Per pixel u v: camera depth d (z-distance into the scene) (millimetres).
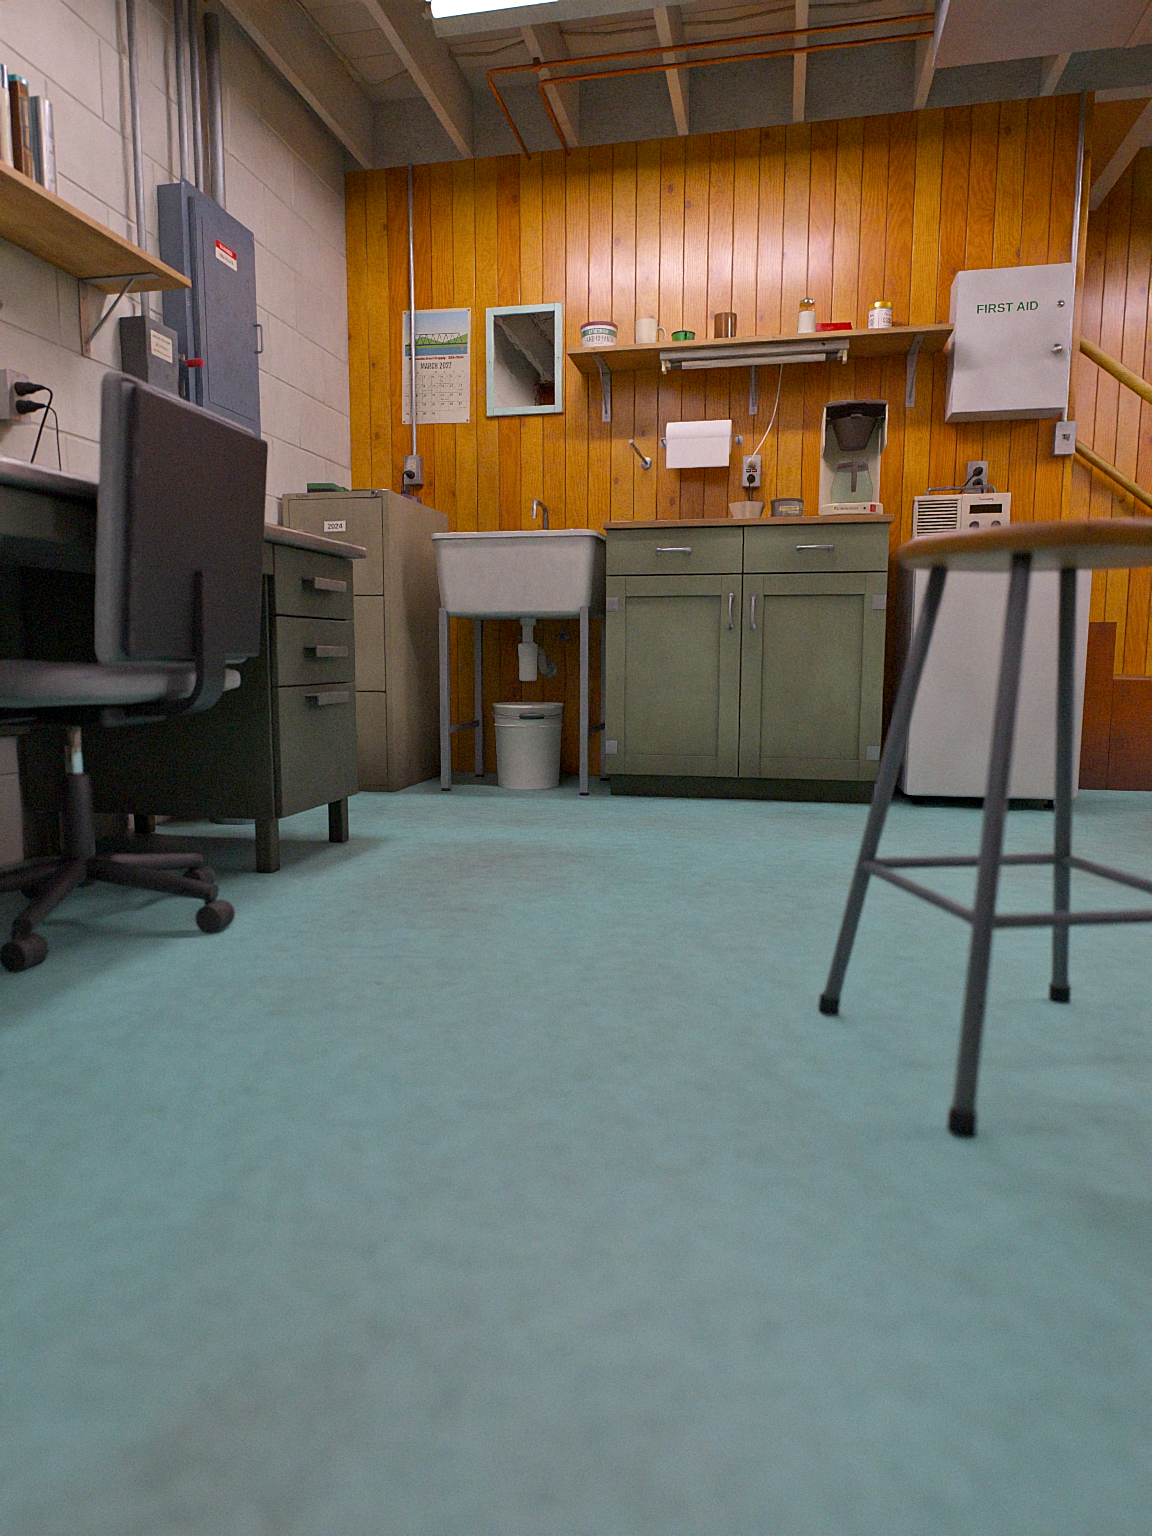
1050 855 1318
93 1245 809
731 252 3566
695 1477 583
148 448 1460
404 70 3444
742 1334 705
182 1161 943
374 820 2853
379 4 2843
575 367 3732
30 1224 839
